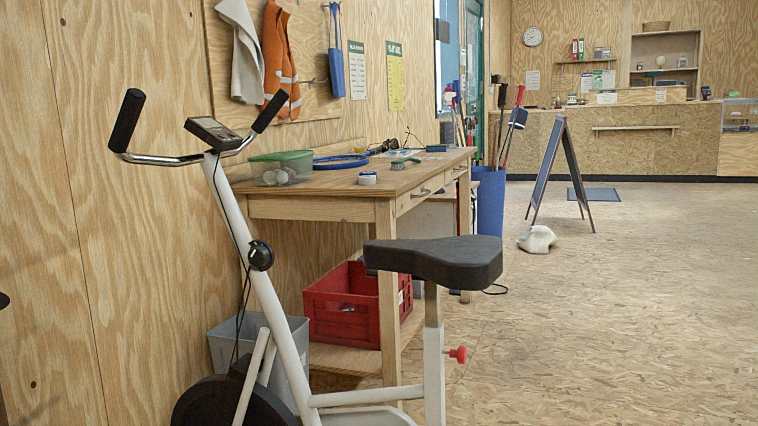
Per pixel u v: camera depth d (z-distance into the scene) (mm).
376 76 3136
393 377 1758
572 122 6410
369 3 3001
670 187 5886
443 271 940
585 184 6305
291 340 1203
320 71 2452
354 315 1958
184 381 1688
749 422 1767
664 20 7651
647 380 2046
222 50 1791
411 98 3775
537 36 8243
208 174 1166
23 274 1190
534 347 2350
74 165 1300
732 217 4458
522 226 4470
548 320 2620
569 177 6558
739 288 2918
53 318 1261
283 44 2029
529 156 6664
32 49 1192
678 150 6079
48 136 1234
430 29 4169
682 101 5957
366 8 2963
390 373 1759
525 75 8455
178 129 1627
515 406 1915
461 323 2630
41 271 1229
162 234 1579
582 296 2904
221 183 1169
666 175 6181
